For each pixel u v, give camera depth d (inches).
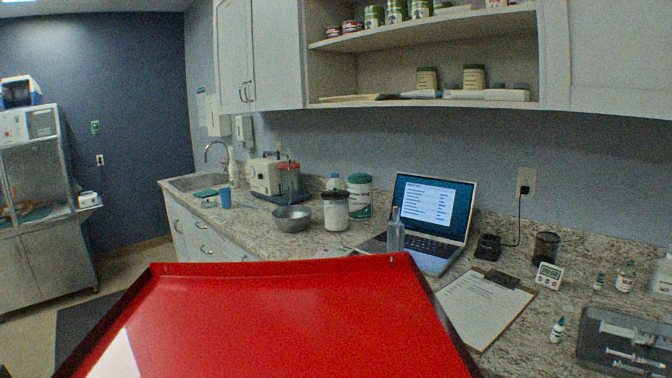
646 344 16.99
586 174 31.39
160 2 100.37
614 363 16.15
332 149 64.87
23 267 66.50
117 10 96.54
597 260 30.92
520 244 38.87
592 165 30.63
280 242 45.72
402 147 52.09
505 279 30.63
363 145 58.42
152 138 119.13
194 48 112.61
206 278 18.16
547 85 23.23
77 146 96.83
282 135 77.17
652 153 24.76
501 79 36.93
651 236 25.89
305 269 18.49
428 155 48.69
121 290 88.97
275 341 12.79
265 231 50.03
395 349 11.97
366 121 56.63
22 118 62.94
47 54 81.80
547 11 21.32
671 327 16.66
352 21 42.77
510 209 40.16
